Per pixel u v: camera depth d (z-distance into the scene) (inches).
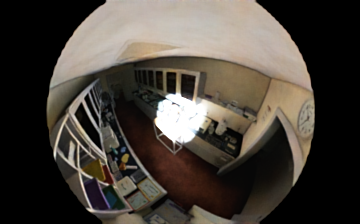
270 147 65.24
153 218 14.53
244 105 50.89
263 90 35.41
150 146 90.67
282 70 7.05
